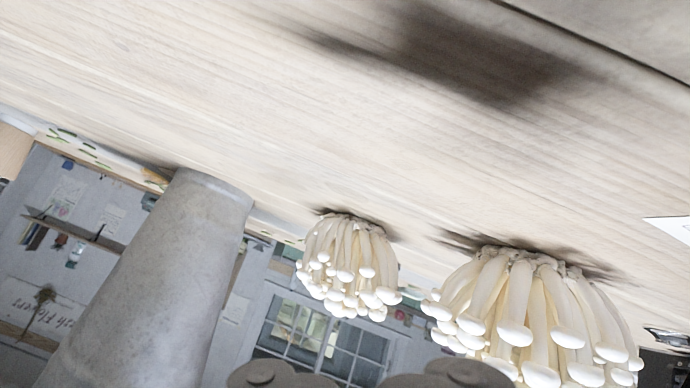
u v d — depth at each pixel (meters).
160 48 0.143
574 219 0.144
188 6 0.109
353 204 0.260
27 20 0.168
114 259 2.968
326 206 0.301
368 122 0.134
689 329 0.232
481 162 0.130
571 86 0.081
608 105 0.082
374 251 0.288
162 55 0.148
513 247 0.212
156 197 2.779
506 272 0.209
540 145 0.106
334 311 0.271
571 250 0.178
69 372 0.287
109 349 0.293
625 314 0.259
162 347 0.303
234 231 0.377
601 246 0.160
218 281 0.356
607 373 0.175
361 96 0.119
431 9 0.076
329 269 0.256
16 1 0.153
